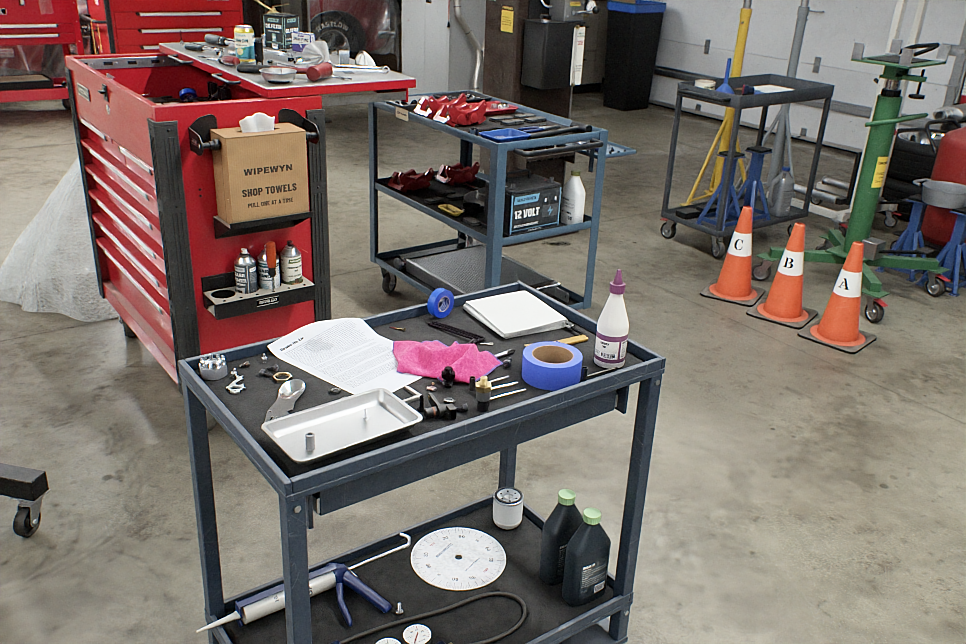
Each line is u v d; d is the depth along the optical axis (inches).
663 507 111.17
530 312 77.65
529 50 182.50
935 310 174.26
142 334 128.67
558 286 154.23
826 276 189.03
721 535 106.60
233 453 118.02
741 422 131.29
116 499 107.99
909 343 159.58
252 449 56.23
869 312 166.72
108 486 110.32
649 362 69.41
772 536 106.90
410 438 57.79
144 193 111.39
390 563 83.28
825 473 119.91
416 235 201.98
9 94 279.06
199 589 94.41
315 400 63.47
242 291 112.26
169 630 89.00
